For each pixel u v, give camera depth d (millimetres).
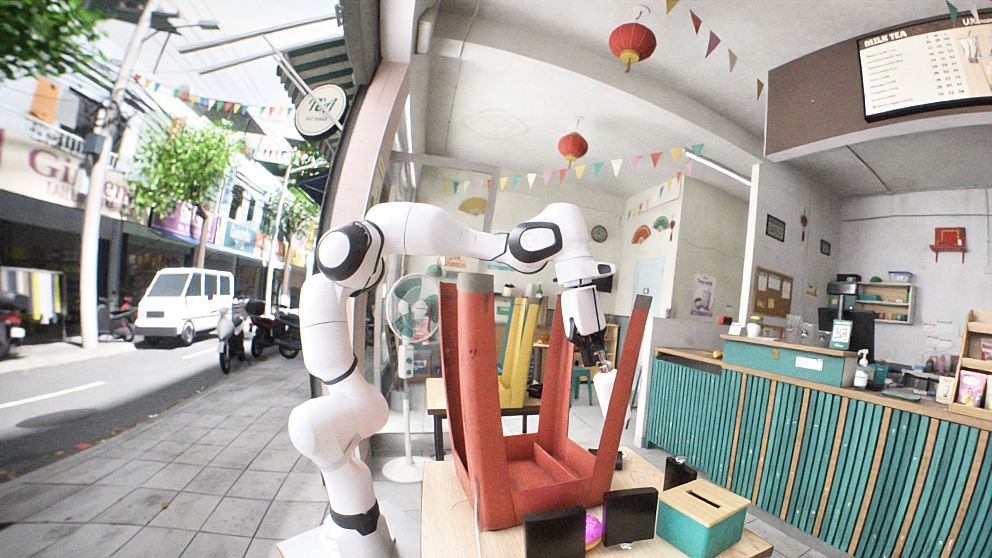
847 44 1647
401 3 832
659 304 4964
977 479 1100
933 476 1247
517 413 1432
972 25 925
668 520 613
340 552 495
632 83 2402
